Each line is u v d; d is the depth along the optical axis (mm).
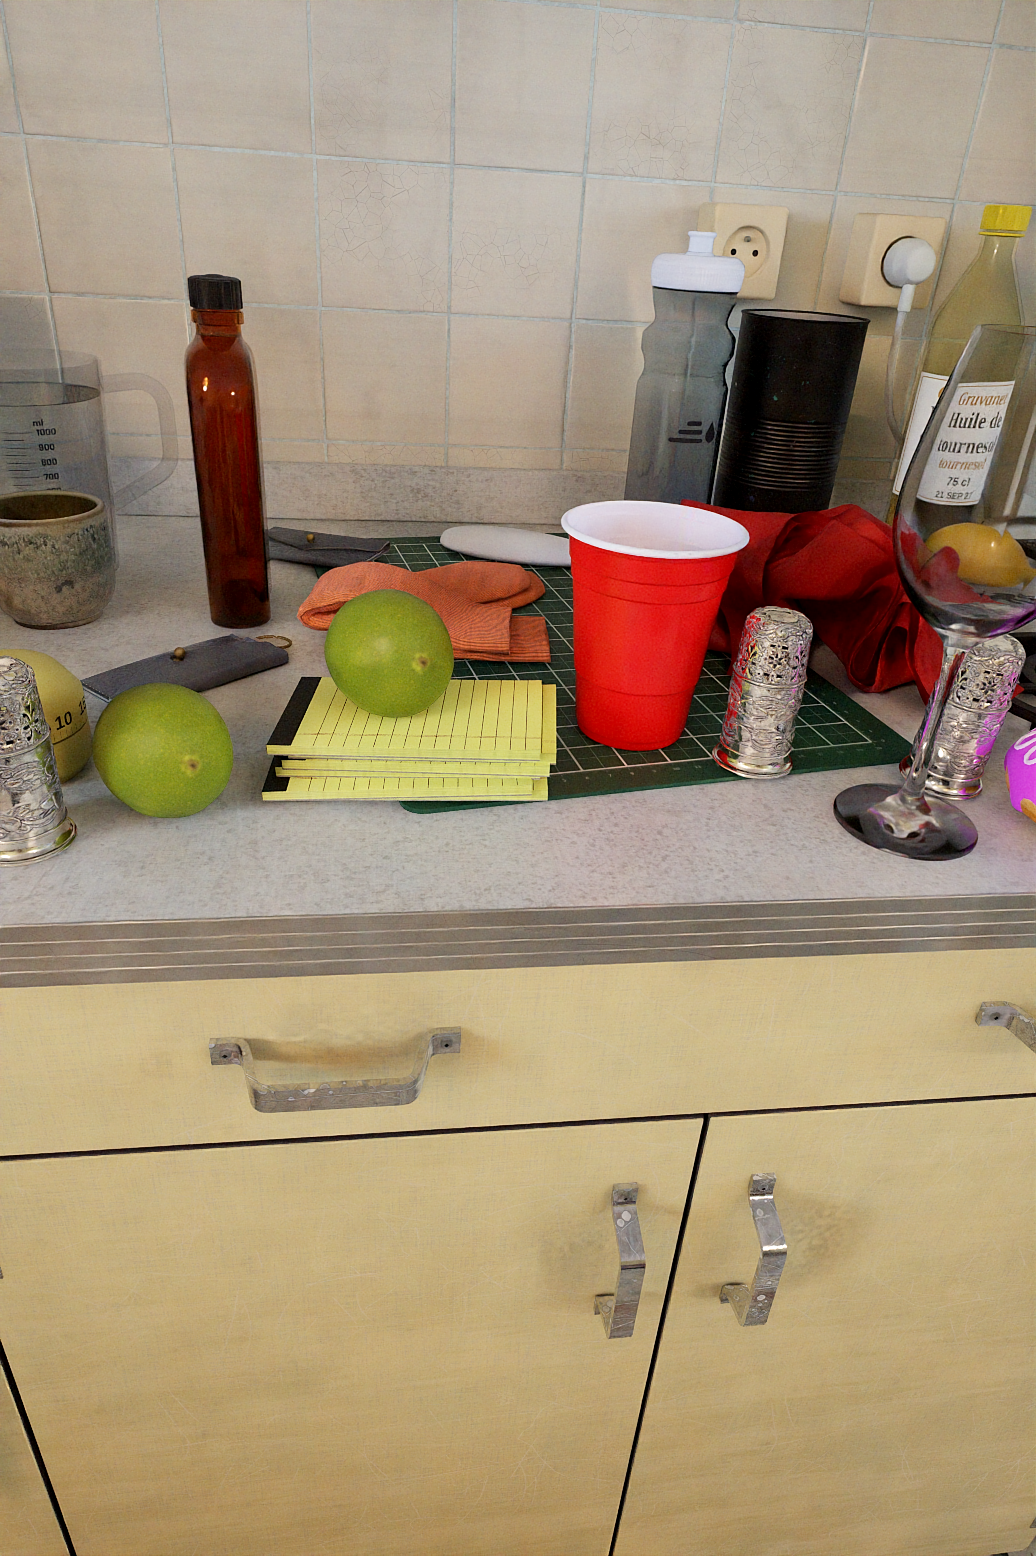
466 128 784
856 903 434
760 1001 499
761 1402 700
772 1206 569
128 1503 664
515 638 649
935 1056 537
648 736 529
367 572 639
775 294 874
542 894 423
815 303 883
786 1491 774
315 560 780
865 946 447
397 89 765
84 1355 576
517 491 917
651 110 793
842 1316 656
